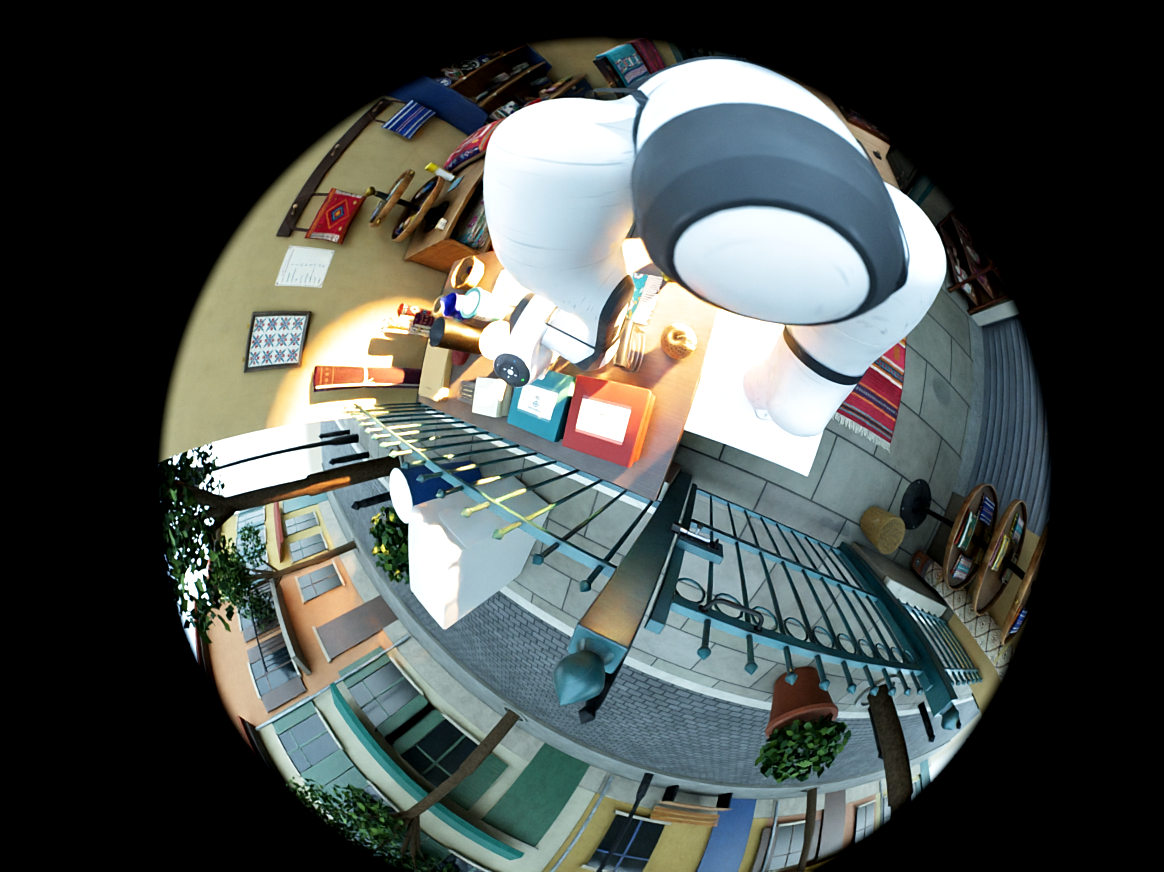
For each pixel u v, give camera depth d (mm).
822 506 1101
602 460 694
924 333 523
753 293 58
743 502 1287
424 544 1056
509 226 95
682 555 601
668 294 530
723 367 597
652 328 568
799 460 565
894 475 858
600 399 562
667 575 508
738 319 548
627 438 558
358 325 783
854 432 950
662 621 379
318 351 629
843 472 1018
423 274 962
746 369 575
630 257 536
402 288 901
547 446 752
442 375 841
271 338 321
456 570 1077
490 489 1531
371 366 981
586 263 142
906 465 805
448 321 587
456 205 585
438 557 1018
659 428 618
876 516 858
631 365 610
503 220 90
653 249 63
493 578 1567
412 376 1161
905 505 829
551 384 646
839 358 151
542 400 665
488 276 715
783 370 248
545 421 675
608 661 293
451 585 1102
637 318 574
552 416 663
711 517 937
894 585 600
